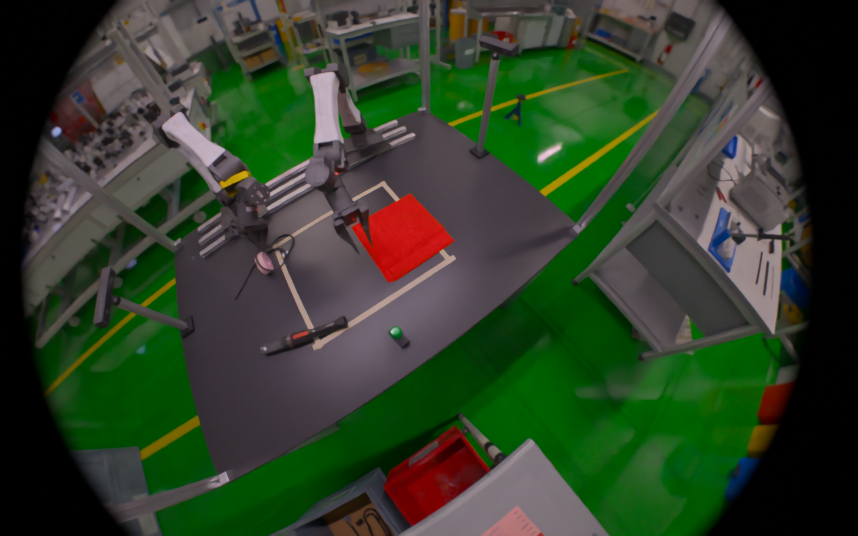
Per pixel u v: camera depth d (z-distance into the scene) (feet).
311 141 8.089
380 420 3.998
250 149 8.303
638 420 3.532
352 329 2.013
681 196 2.657
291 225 2.587
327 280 2.241
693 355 3.937
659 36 11.728
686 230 2.366
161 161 4.419
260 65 12.338
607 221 5.846
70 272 5.178
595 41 15.968
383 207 2.627
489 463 3.537
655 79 12.130
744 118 1.227
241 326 2.044
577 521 1.076
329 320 2.056
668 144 7.822
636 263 4.424
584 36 15.629
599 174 6.747
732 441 2.799
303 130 8.540
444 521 1.178
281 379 1.815
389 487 2.609
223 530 2.801
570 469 3.315
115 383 4.081
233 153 8.330
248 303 2.156
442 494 2.930
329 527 2.631
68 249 3.582
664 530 2.335
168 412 3.886
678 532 2.225
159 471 3.202
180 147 1.618
